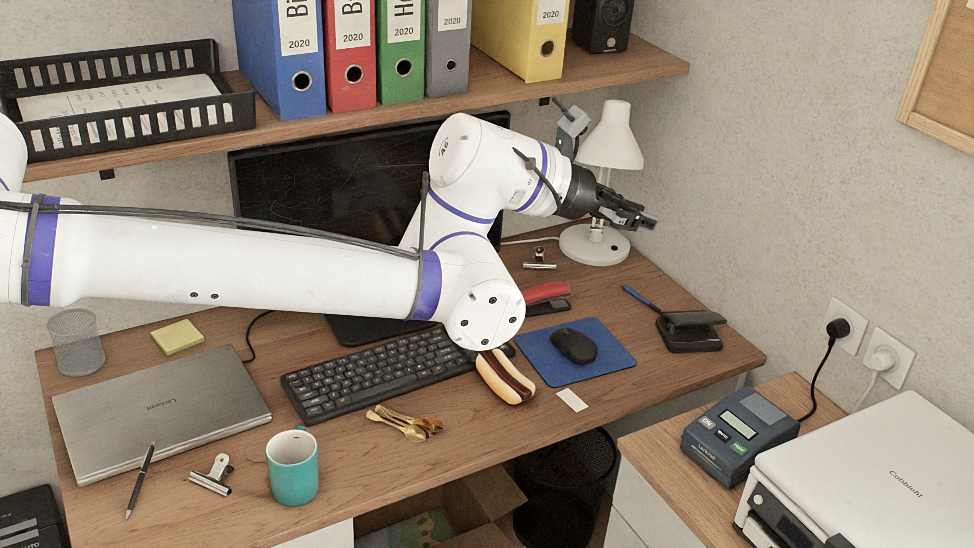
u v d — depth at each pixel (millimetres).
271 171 1500
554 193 1122
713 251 1867
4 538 1679
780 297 1723
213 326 1739
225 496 1375
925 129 1338
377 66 1439
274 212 1545
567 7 1540
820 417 1618
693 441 1482
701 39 1752
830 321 1611
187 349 1676
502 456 1501
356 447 1486
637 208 1284
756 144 1685
